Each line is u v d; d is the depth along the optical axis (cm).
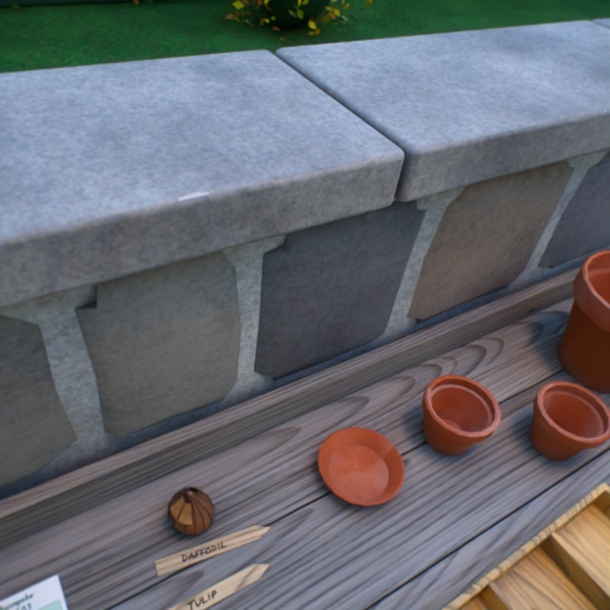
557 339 84.6
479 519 61.6
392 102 55.7
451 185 54.8
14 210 35.9
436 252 66.3
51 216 35.9
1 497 54.0
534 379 78.0
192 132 46.4
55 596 51.0
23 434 48.5
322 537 58.1
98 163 41.2
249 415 62.2
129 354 49.4
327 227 52.8
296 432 67.2
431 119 53.7
